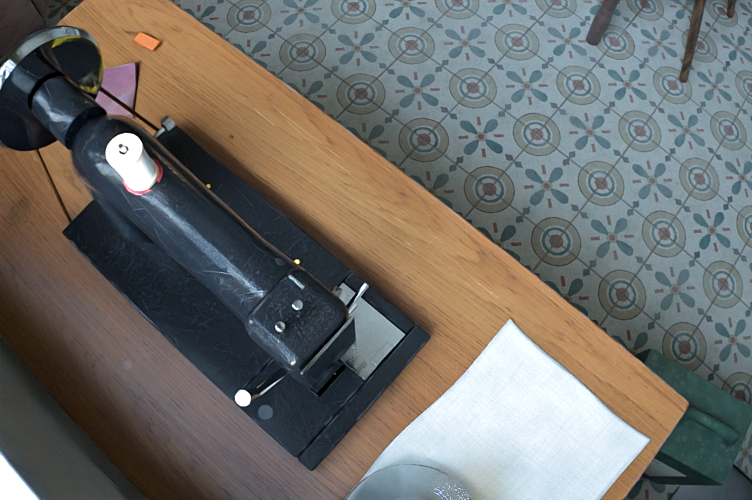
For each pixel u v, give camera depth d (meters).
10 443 0.503
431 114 1.617
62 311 0.691
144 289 0.673
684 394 1.086
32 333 0.683
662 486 1.326
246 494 0.629
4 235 0.720
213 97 0.767
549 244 1.508
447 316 0.681
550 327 0.674
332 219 0.716
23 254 0.712
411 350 0.648
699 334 1.431
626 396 0.649
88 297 0.695
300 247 0.684
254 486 0.632
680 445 1.058
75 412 0.656
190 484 0.633
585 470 0.627
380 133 1.604
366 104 1.630
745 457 1.333
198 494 0.629
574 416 0.644
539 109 1.618
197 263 0.470
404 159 1.582
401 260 0.700
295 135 0.748
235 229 0.474
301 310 0.413
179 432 0.649
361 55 1.676
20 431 0.548
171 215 0.472
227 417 0.653
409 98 1.633
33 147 0.576
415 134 1.602
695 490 1.315
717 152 1.575
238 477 0.635
